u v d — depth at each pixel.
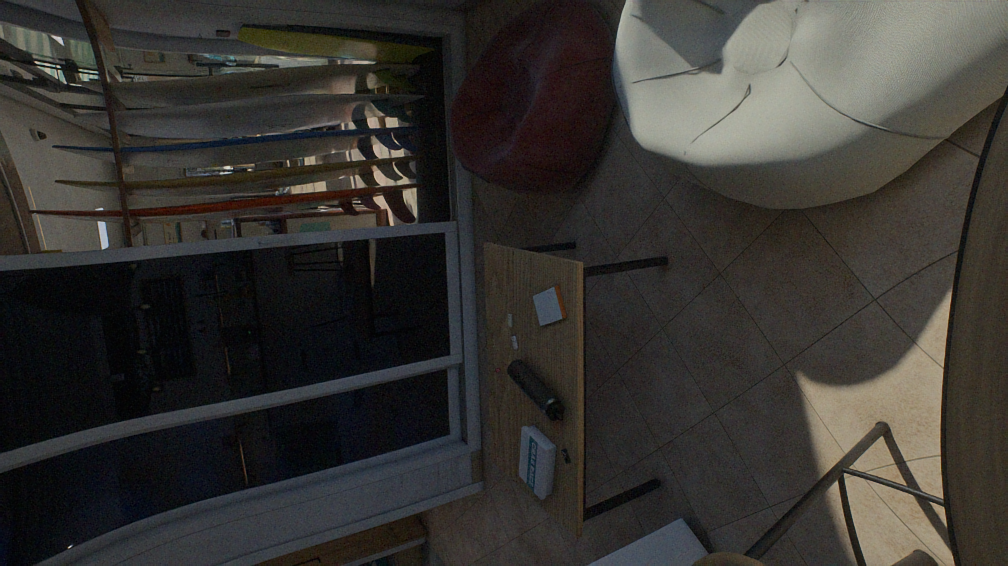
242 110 2.544
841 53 1.054
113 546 2.414
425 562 4.668
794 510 0.969
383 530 4.479
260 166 10.313
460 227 3.041
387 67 2.999
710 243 1.642
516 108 2.180
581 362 1.625
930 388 1.149
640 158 1.864
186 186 2.466
